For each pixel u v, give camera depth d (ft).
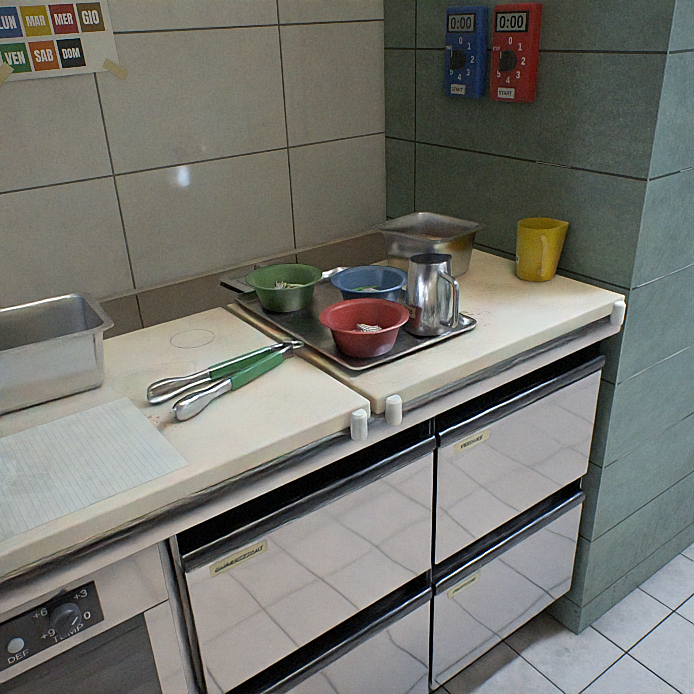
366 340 3.337
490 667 5.169
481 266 4.594
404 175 5.478
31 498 2.510
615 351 4.331
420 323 3.585
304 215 5.332
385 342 3.388
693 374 5.047
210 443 2.797
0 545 2.292
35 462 2.717
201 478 2.640
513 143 4.506
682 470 5.543
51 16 3.859
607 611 5.603
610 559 5.288
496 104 4.527
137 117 4.334
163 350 3.609
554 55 4.072
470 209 4.997
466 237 4.261
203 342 3.679
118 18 4.076
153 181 4.533
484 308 3.947
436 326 3.581
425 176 5.283
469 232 4.189
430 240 4.069
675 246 4.254
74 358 3.106
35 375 3.042
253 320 3.924
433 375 3.257
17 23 3.774
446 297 3.557
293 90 4.914
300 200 5.263
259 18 4.586
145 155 4.446
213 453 2.731
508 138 4.528
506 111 4.477
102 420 2.986
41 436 2.889
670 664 5.132
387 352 3.477
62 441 2.847
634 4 3.601
